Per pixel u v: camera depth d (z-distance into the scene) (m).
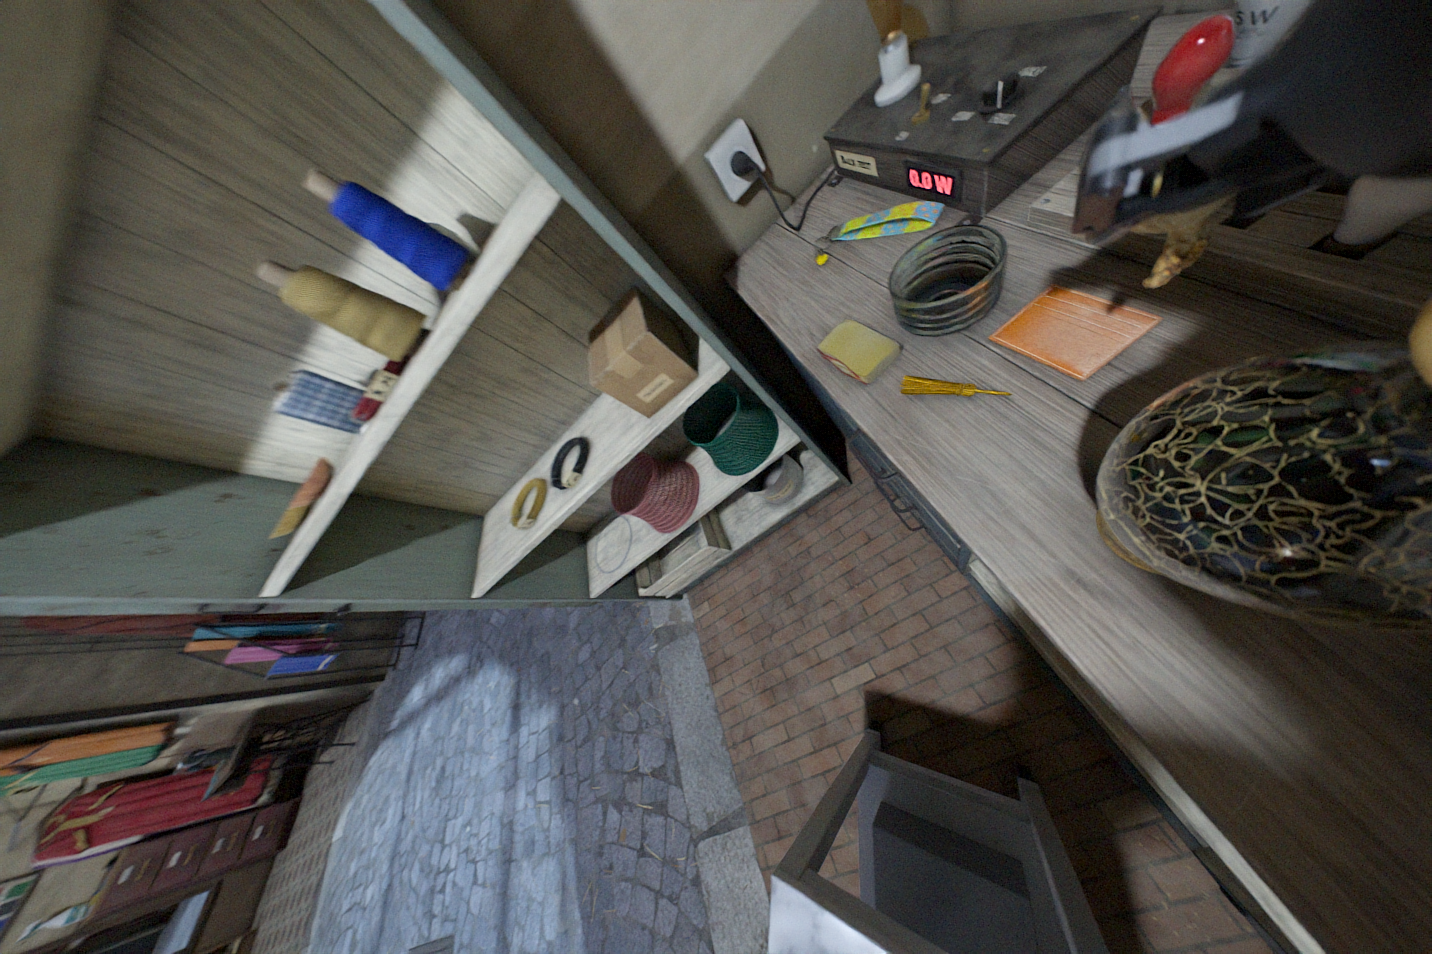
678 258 0.679
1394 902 0.145
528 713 1.819
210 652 2.639
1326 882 0.156
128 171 0.371
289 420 0.620
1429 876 0.143
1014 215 0.385
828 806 0.560
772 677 1.142
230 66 0.349
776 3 0.471
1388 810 0.154
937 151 0.395
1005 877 0.533
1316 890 0.157
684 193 0.601
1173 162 0.129
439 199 0.485
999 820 0.603
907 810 0.679
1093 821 0.663
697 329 0.514
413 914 1.754
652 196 0.586
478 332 0.633
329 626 2.822
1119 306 0.292
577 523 1.209
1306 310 0.229
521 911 1.368
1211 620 0.205
